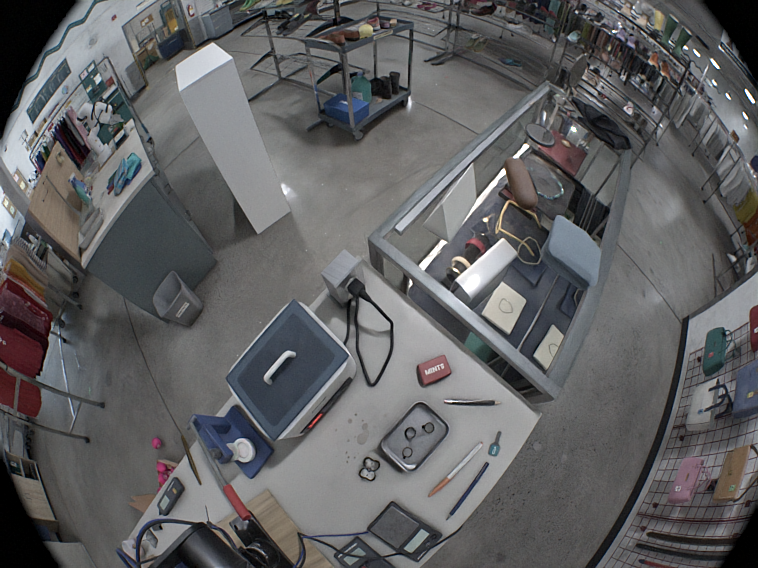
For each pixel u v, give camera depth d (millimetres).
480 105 2314
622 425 1268
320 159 2009
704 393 762
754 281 544
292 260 1693
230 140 1129
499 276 700
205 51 940
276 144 2109
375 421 529
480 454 500
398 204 1834
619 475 1142
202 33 3884
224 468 478
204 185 1983
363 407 539
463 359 571
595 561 871
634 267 1682
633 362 1415
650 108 3136
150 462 1178
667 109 1215
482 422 524
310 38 1236
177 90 3009
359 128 1937
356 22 1552
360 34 1355
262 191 1531
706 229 1946
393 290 627
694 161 2653
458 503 458
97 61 1737
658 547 458
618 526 946
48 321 838
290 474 485
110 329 1510
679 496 541
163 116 2673
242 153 1240
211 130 1008
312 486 478
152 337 1502
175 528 395
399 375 562
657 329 1489
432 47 2890
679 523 462
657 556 438
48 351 1356
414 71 2563
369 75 2525
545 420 1334
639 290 1609
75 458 997
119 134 1158
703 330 1134
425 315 606
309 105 2319
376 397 546
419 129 2133
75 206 828
